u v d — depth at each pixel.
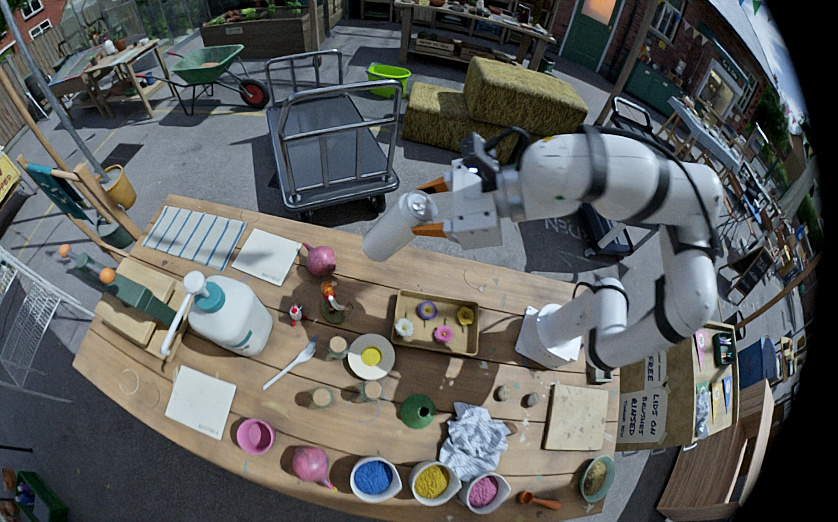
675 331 0.170
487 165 0.287
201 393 0.547
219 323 0.457
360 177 1.494
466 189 0.361
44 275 1.638
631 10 2.230
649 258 1.454
